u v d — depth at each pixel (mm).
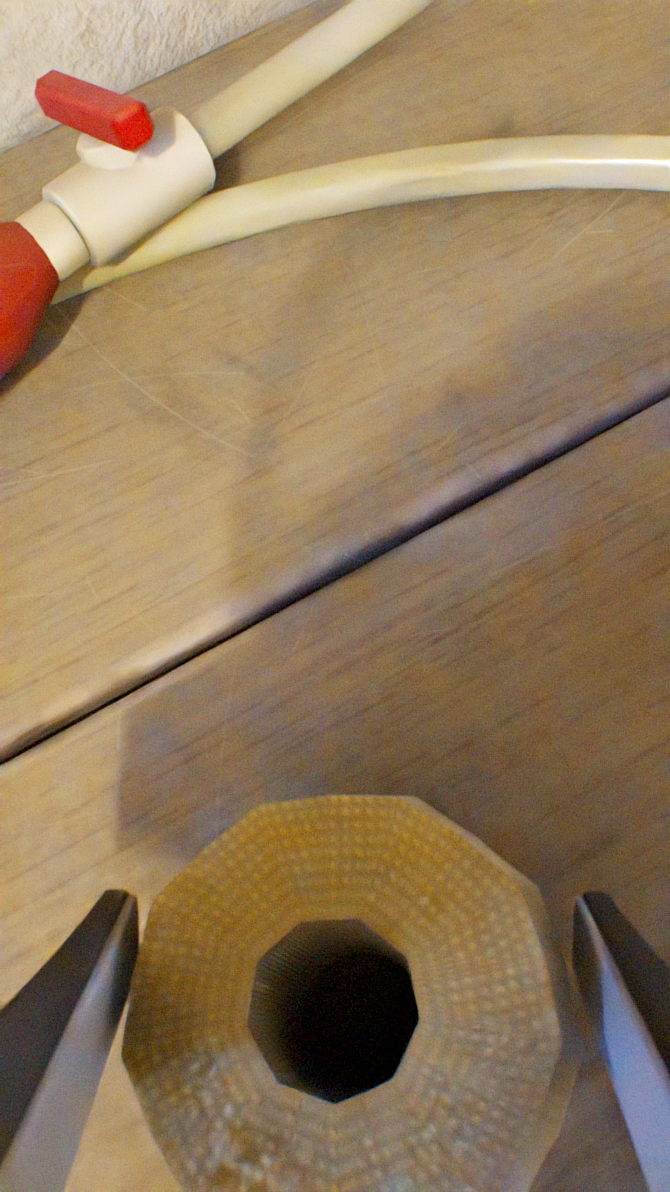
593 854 169
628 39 243
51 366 223
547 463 208
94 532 205
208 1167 116
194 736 185
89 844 179
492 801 174
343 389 212
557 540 192
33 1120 97
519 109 238
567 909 166
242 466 207
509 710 180
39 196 245
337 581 196
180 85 255
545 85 240
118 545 203
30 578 202
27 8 237
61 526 206
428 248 224
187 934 127
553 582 189
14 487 212
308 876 127
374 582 193
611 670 181
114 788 183
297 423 210
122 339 224
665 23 243
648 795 171
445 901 124
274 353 218
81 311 229
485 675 183
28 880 178
